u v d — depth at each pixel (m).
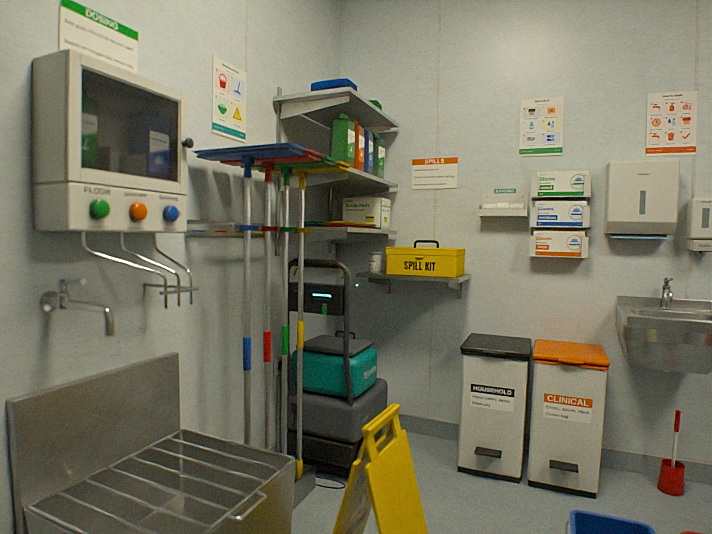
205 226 1.574
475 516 1.821
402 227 2.598
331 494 1.972
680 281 2.057
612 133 2.142
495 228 2.390
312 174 2.065
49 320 1.181
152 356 1.510
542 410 2.008
